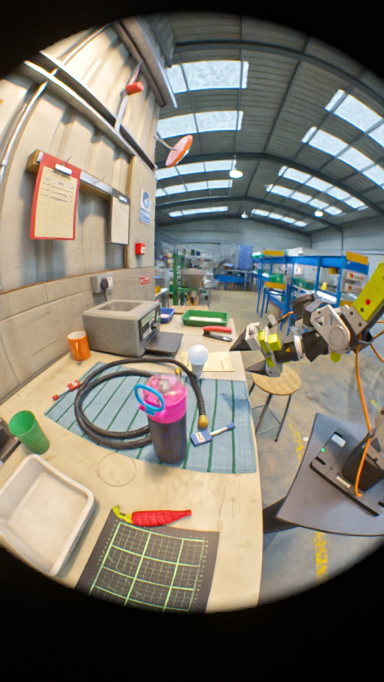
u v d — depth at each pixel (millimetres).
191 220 16387
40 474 134
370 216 5574
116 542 68
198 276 2047
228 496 173
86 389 387
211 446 283
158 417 180
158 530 107
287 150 4187
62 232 488
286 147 4007
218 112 2797
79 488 127
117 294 1002
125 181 939
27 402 297
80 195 622
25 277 417
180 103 2378
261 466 801
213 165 6430
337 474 127
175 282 2248
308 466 172
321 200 7169
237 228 16097
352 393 1271
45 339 483
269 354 349
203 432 307
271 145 4247
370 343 179
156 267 6115
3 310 304
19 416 190
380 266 132
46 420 271
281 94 1499
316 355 277
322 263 2432
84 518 81
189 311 1089
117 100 461
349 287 1766
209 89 1805
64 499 112
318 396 1378
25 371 378
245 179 7846
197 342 756
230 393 444
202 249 14063
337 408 1147
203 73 1212
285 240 15578
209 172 7130
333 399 1279
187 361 602
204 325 919
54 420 279
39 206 348
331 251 11468
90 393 402
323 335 249
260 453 909
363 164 2513
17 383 335
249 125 3279
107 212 882
